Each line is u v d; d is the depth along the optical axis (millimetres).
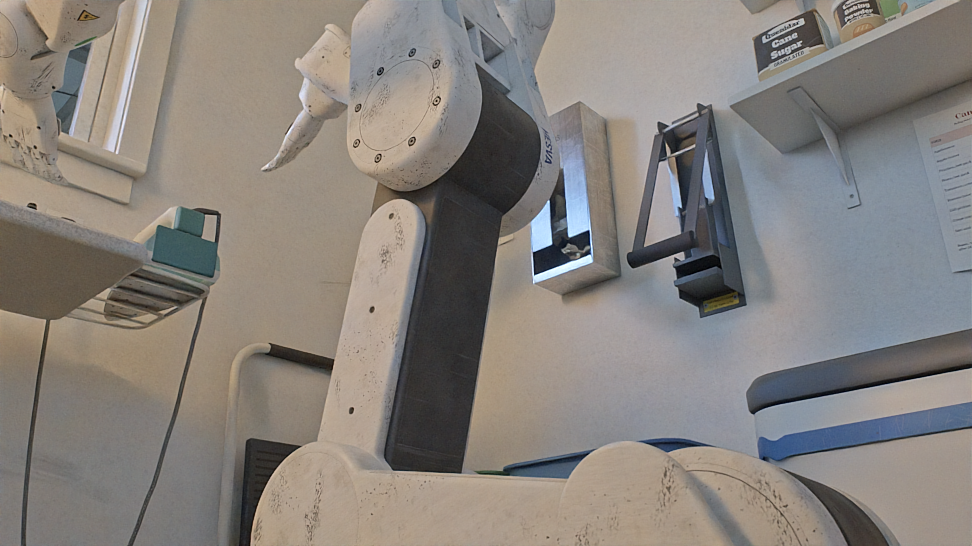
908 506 810
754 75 1543
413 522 594
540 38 1212
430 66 777
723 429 1360
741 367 1373
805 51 1355
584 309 1659
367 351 743
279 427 1704
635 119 1725
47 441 1354
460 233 796
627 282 1602
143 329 1544
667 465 458
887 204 1283
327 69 1249
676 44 1709
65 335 1431
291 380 1764
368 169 786
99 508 1382
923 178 1256
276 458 1621
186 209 1249
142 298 1291
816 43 1349
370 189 2148
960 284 1171
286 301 1822
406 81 794
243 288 1746
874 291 1255
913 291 1214
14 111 1039
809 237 1359
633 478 468
